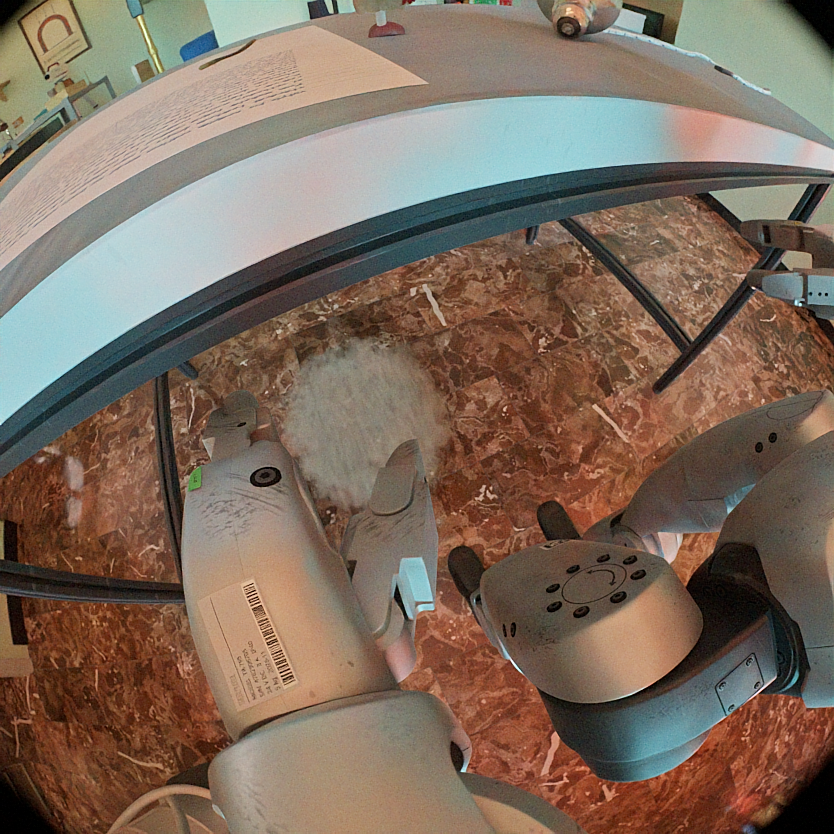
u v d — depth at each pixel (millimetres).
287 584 63
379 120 73
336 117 74
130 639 685
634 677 99
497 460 865
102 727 538
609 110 87
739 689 77
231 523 72
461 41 133
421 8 348
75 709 550
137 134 111
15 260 74
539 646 133
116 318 83
